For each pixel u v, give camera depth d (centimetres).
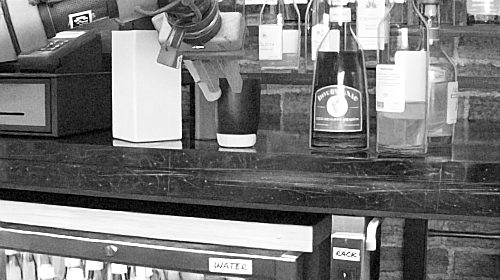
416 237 182.8
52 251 137.0
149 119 127.0
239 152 115.0
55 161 125.7
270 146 122.0
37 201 137.9
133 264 132.0
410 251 183.5
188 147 120.1
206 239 125.8
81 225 133.4
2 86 135.0
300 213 130.0
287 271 122.6
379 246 177.5
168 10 93.2
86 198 141.9
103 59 152.7
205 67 110.1
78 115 138.2
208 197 117.2
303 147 120.8
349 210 113.6
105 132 143.2
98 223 132.2
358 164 109.3
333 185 110.7
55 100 131.5
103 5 89.9
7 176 129.2
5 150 128.8
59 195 144.5
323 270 129.1
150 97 126.8
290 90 195.2
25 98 133.6
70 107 135.6
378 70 112.0
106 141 127.9
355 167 109.5
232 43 101.3
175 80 129.4
